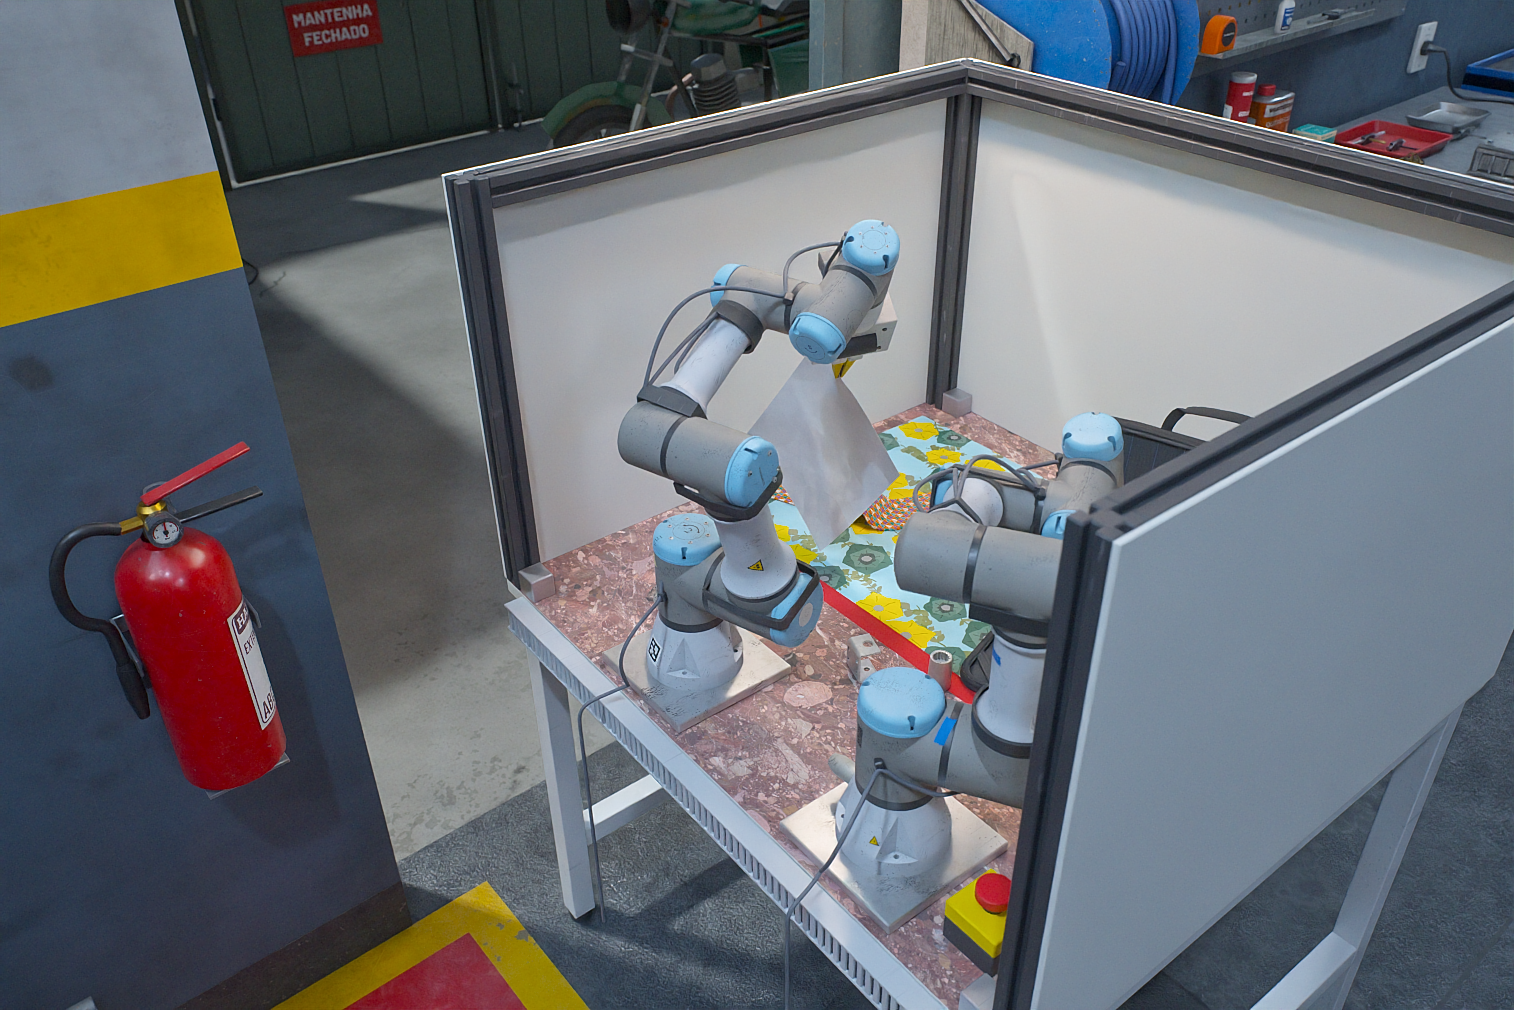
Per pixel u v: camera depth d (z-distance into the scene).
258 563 1.680
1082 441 1.286
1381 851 1.753
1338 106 3.133
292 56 5.585
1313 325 1.610
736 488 1.241
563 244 1.607
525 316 1.618
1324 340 1.605
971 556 1.072
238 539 1.646
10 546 1.459
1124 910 1.094
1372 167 1.438
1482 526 1.268
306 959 2.044
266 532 1.668
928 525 1.095
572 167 1.521
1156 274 1.778
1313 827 1.359
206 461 1.478
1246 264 1.657
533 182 1.506
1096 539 0.808
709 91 4.785
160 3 1.324
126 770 1.682
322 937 2.047
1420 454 1.065
